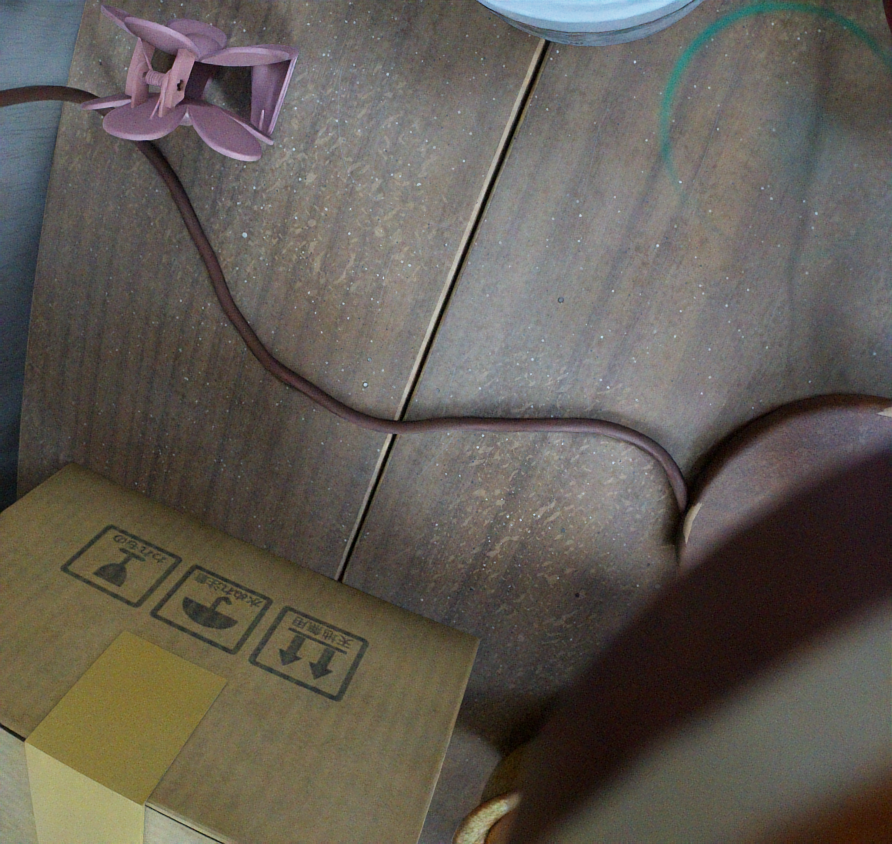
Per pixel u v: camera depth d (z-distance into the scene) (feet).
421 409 1.069
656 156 0.860
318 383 1.090
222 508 1.225
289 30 0.895
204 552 1.176
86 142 1.021
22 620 0.931
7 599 0.951
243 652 1.022
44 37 0.913
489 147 0.902
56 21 0.918
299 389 1.079
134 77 0.758
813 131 0.800
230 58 0.763
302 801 0.841
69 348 1.175
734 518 0.949
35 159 1.027
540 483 1.071
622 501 1.052
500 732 1.285
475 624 1.198
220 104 0.955
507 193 0.921
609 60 0.827
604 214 0.903
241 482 1.194
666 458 0.986
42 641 0.914
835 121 0.788
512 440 1.055
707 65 0.801
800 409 0.900
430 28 0.857
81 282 1.118
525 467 1.067
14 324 1.160
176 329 1.111
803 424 0.888
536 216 0.924
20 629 0.917
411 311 1.013
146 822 0.788
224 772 0.842
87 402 1.209
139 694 0.895
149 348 1.136
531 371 1.008
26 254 1.113
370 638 1.127
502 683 1.237
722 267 0.893
